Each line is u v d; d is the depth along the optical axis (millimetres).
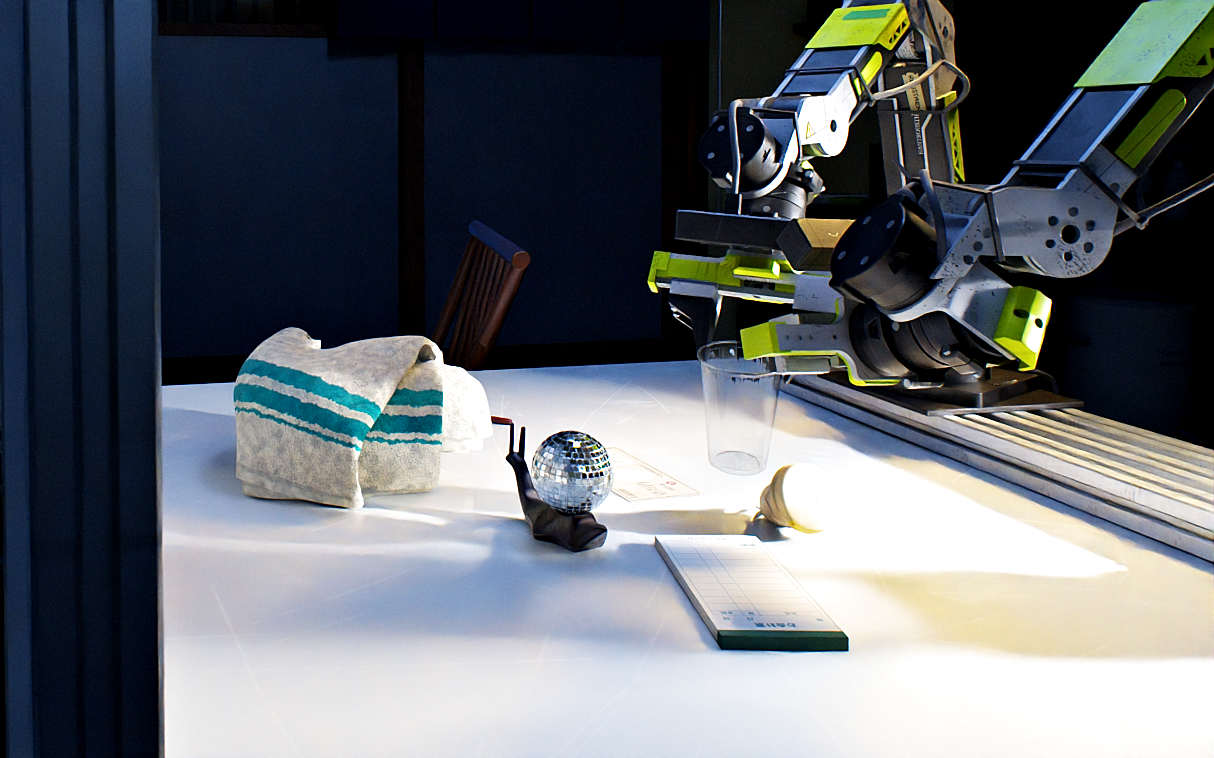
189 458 1148
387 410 1029
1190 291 3312
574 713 646
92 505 265
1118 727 628
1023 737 618
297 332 1159
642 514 976
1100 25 3533
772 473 1090
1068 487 993
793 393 1398
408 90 3129
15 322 254
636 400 1382
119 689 261
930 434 1165
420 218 3147
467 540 917
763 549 870
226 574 849
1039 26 3488
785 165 980
